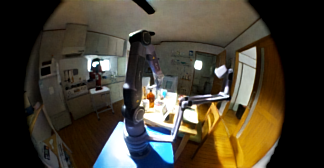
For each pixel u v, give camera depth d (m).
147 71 3.715
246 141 0.467
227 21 0.575
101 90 1.431
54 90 0.608
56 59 0.675
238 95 1.875
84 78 1.604
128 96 0.308
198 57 3.851
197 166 0.656
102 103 1.811
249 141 0.403
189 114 0.575
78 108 1.242
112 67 2.445
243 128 0.664
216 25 0.876
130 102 0.313
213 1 0.327
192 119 0.550
